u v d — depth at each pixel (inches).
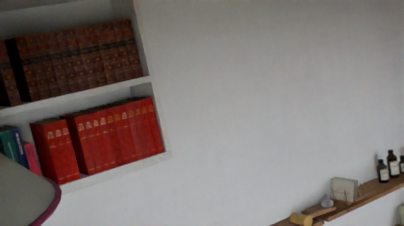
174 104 97.91
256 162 108.09
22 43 77.00
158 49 95.83
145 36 86.44
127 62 85.32
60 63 79.89
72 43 80.68
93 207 90.66
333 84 118.26
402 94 130.12
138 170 94.68
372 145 125.40
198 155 100.96
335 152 119.35
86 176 82.82
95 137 83.10
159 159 88.56
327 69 117.16
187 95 99.25
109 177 84.15
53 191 28.90
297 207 114.18
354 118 122.02
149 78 87.07
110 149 84.26
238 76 105.03
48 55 78.95
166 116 97.15
